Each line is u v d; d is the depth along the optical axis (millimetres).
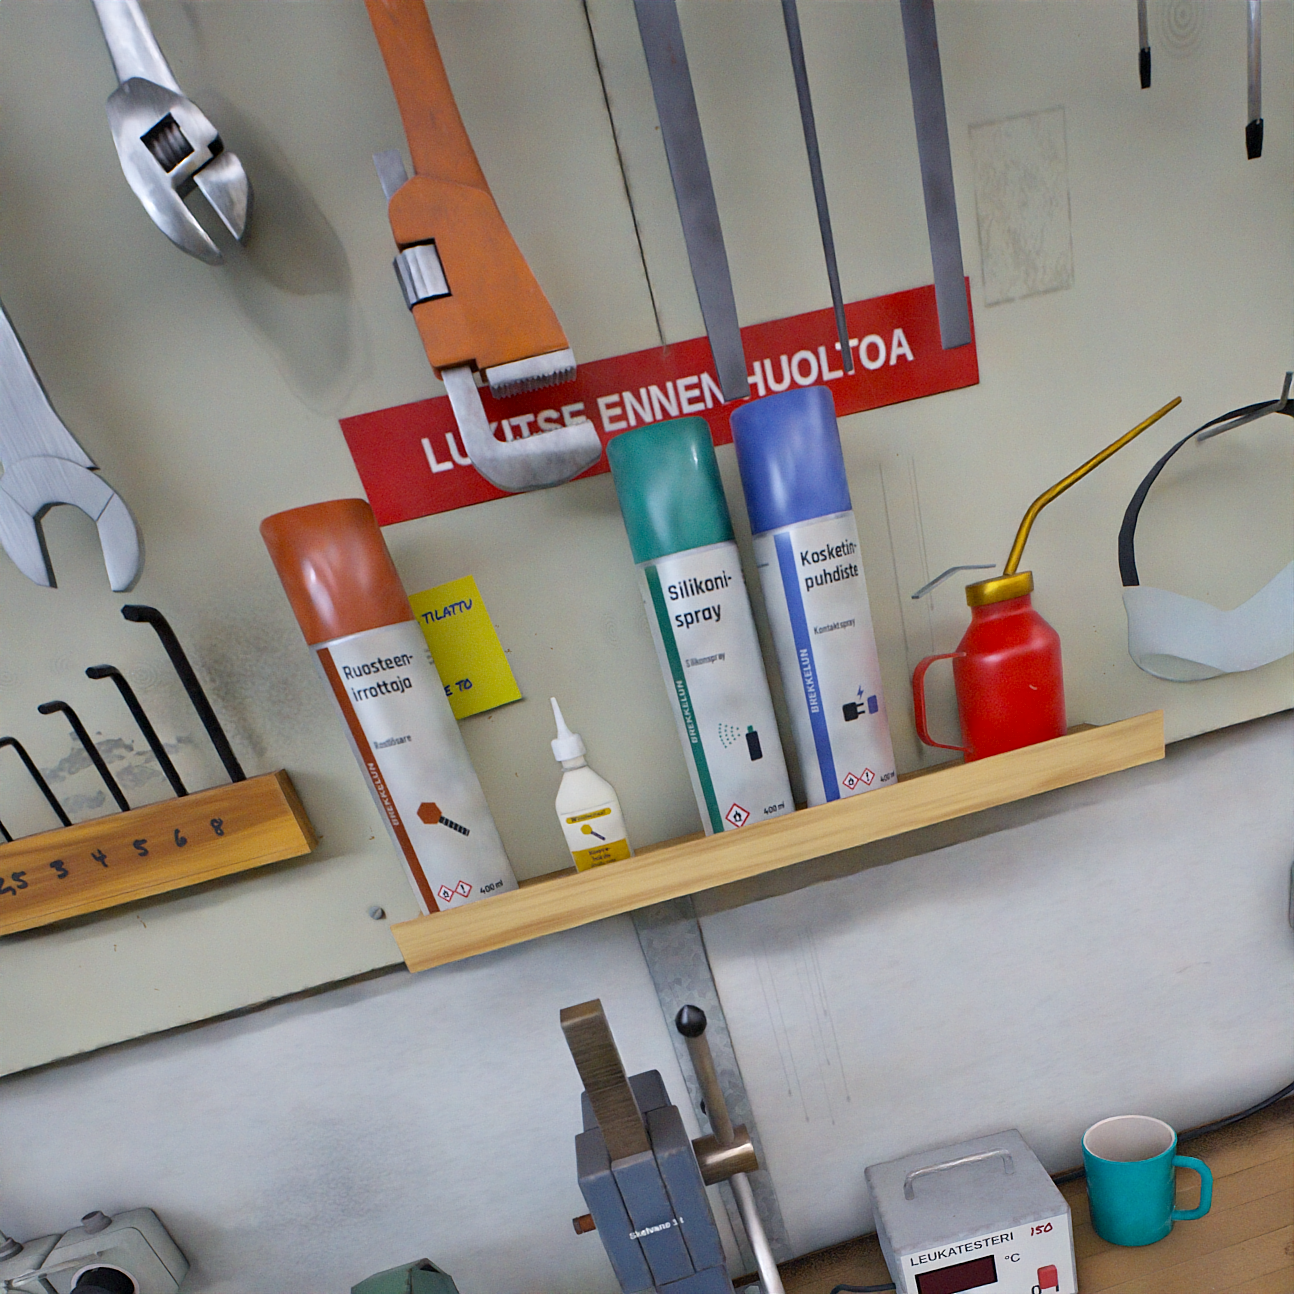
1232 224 635
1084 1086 988
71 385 541
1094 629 734
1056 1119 999
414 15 475
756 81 549
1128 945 923
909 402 638
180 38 492
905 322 616
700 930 819
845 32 549
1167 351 660
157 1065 766
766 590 611
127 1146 790
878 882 836
